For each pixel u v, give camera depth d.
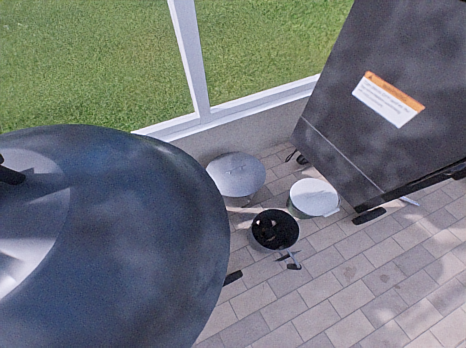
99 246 0.228
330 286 0.958
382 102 0.366
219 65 1.843
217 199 0.401
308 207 0.948
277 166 1.300
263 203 1.171
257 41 2.034
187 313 0.284
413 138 0.350
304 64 1.839
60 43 2.050
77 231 0.225
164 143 0.474
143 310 0.230
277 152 1.356
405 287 0.955
